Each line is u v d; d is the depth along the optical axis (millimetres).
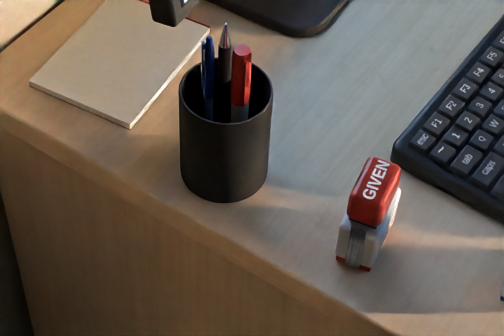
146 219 865
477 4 988
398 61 933
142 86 893
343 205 824
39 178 933
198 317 926
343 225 755
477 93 884
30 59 921
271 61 928
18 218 1017
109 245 937
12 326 1194
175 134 868
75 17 959
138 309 989
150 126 873
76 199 917
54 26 950
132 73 903
